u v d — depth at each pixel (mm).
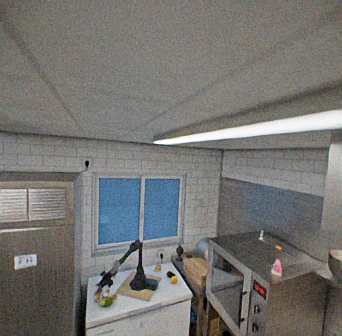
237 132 651
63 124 1059
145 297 1800
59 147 1940
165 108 568
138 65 302
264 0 166
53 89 448
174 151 2466
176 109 572
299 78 314
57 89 446
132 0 174
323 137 971
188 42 233
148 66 303
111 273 1698
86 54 277
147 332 1765
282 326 1300
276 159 1947
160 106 548
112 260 2282
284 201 1856
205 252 2396
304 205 1678
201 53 256
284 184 1862
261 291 1259
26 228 1301
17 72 358
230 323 1545
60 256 1395
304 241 1675
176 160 2491
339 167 711
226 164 2695
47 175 1612
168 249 2578
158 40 233
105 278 1745
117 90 429
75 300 1577
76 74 352
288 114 424
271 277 1271
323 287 1466
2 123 1170
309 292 1393
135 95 458
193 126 840
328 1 163
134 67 310
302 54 245
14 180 1282
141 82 373
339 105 335
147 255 2461
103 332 1594
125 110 625
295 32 204
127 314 1662
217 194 2820
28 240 1304
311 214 1623
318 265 1459
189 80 350
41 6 188
